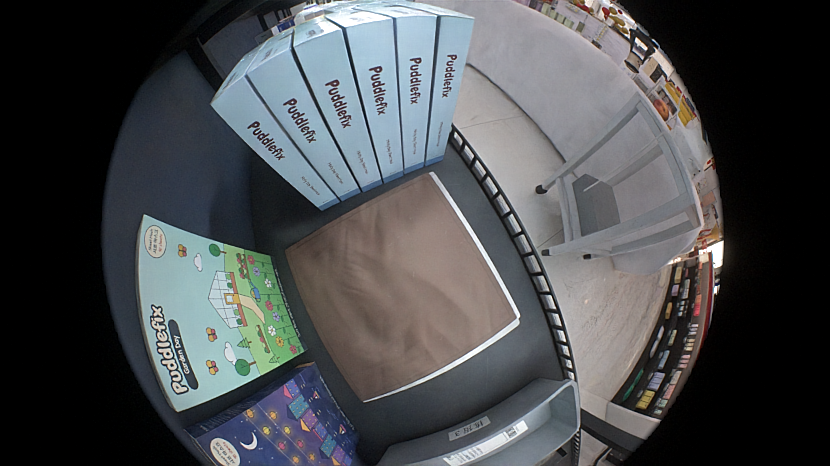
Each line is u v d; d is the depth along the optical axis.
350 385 0.191
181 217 0.100
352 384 0.191
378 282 0.227
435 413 0.182
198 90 0.097
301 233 0.247
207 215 0.149
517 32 0.576
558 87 0.644
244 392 0.093
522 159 0.917
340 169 0.195
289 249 0.238
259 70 0.057
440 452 0.116
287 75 0.074
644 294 0.670
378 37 0.075
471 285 0.226
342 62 0.085
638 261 0.534
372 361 0.202
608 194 0.521
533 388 0.167
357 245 0.240
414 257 0.235
